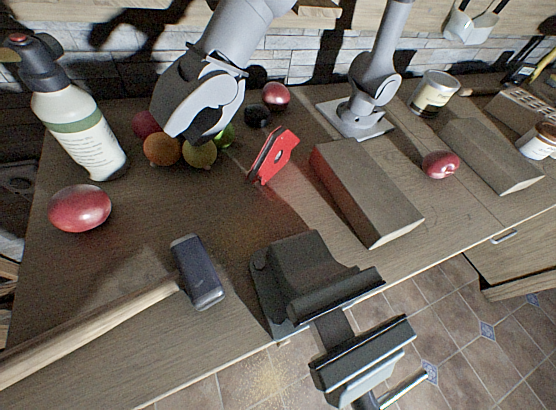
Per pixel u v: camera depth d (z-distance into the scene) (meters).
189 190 0.404
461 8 0.607
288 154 0.460
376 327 0.222
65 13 0.365
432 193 0.501
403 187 0.497
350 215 0.408
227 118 0.350
